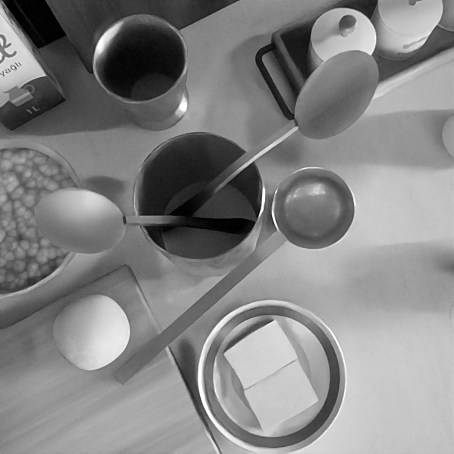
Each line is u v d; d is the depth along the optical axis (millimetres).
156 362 491
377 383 501
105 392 486
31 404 486
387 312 514
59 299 506
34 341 497
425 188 539
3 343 498
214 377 493
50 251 470
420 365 503
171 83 553
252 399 482
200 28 583
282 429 483
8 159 489
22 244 470
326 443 491
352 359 506
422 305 515
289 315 499
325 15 514
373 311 515
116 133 560
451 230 529
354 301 517
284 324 504
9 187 482
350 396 499
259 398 482
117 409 483
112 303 477
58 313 502
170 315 519
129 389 486
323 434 473
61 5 475
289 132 359
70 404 485
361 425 493
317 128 344
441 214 533
